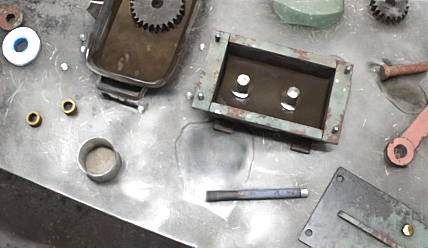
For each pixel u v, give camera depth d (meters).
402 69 1.200
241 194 1.127
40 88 1.206
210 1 1.267
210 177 1.154
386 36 1.247
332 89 1.130
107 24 1.231
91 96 1.201
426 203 1.141
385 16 1.234
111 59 1.221
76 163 1.160
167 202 1.139
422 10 1.268
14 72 1.216
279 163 1.163
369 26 1.254
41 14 1.257
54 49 1.232
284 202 1.141
